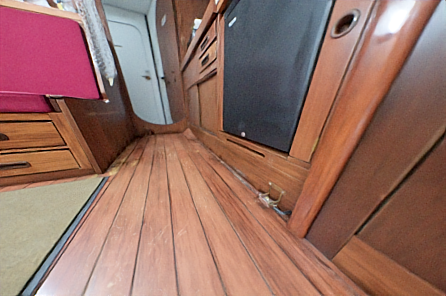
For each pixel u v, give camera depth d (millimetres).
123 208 418
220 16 537
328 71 235
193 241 315
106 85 901
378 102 171
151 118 2438
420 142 151
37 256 273
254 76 404
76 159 567
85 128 564
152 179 590
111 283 239
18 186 530
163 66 1802
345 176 224
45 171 547
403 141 162
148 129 1546
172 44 1393
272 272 257
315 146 276
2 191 497
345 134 201
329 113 249
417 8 131
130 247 301
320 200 261
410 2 133
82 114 563
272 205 390
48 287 233
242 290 231
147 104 2315
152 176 616
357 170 208
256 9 350
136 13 1777
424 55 140
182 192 500
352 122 191
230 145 661
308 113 281
